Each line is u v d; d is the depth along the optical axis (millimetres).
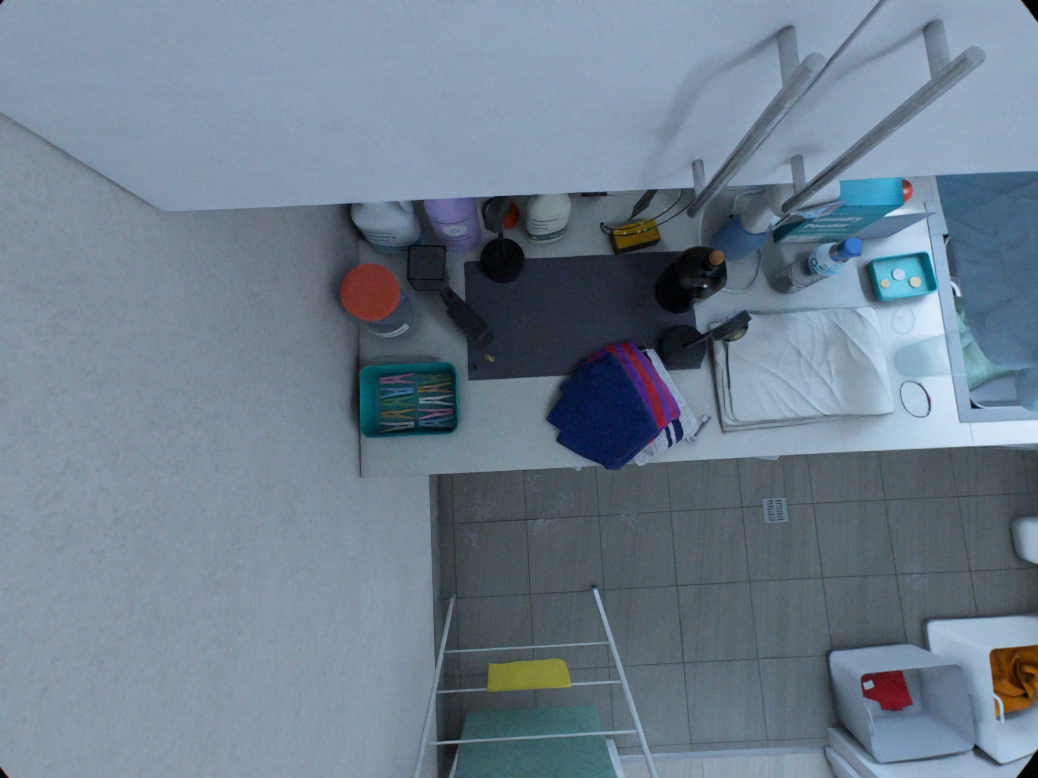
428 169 384
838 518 1829
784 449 957
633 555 1810
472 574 1801
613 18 250
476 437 958
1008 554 1816
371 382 950
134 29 244
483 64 277
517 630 1777
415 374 968
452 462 952
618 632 1778
